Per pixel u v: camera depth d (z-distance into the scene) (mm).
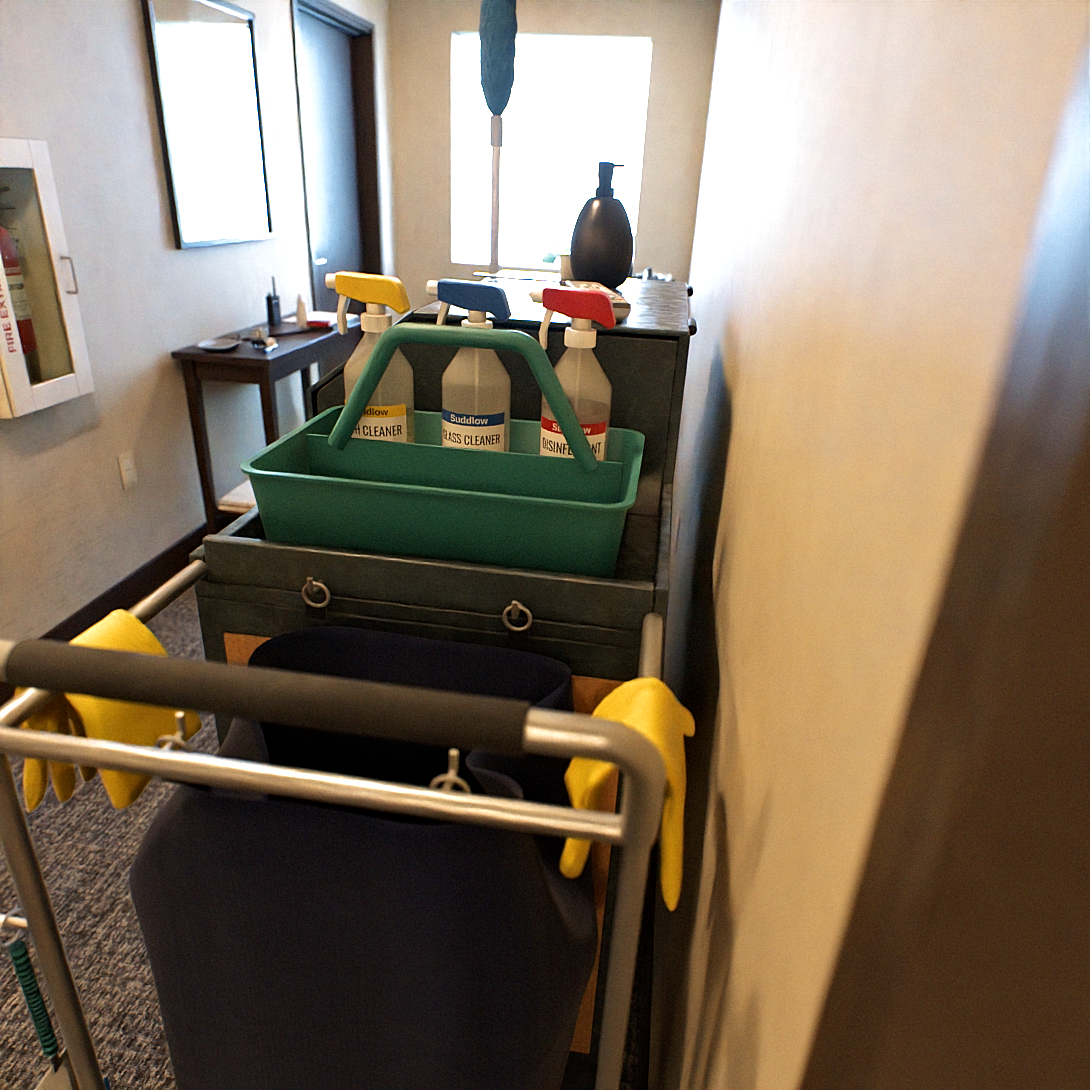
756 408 771
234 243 3110
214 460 3132
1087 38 191
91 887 1653
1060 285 167
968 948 206
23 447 2180
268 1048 714
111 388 2503
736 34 2040
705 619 1097
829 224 496
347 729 477
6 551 2160
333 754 911
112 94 2373
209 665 492
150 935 695
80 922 1576
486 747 467
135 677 488
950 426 254
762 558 628
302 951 657
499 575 791
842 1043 258
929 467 269
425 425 1048
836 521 394
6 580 2170
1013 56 235
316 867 619
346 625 842
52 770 699
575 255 1300
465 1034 658
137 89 2477
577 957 719
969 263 253
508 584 793
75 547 2419
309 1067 714
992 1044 219
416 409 1060
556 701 771
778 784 469
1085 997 207
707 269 2289
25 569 2233
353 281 905
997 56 248
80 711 633
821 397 464
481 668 821
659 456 1037
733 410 1011
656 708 621
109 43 2339
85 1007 1419
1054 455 162
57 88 2165
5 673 498
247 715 484
